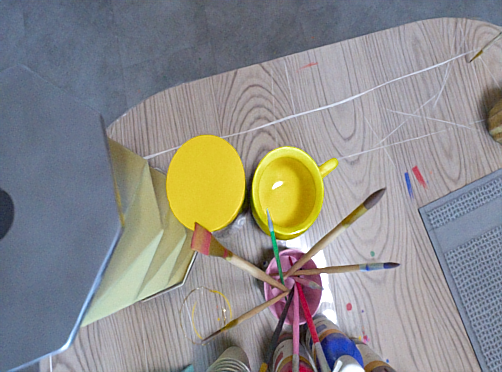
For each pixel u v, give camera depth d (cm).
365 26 133.1
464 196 45.2
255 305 43.7
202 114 48.5
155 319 43.7
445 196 45.2
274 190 45.4
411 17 133.3
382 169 46.4
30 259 17.4
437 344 42.3
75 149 18.3
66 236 17.5
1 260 17.4
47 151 18.3
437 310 43.0
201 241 24.2
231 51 132.5
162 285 34.6
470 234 44.3
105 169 18.1
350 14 134.1
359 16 133.9
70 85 131.6
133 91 130.6
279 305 40.4
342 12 134.4
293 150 37.4
